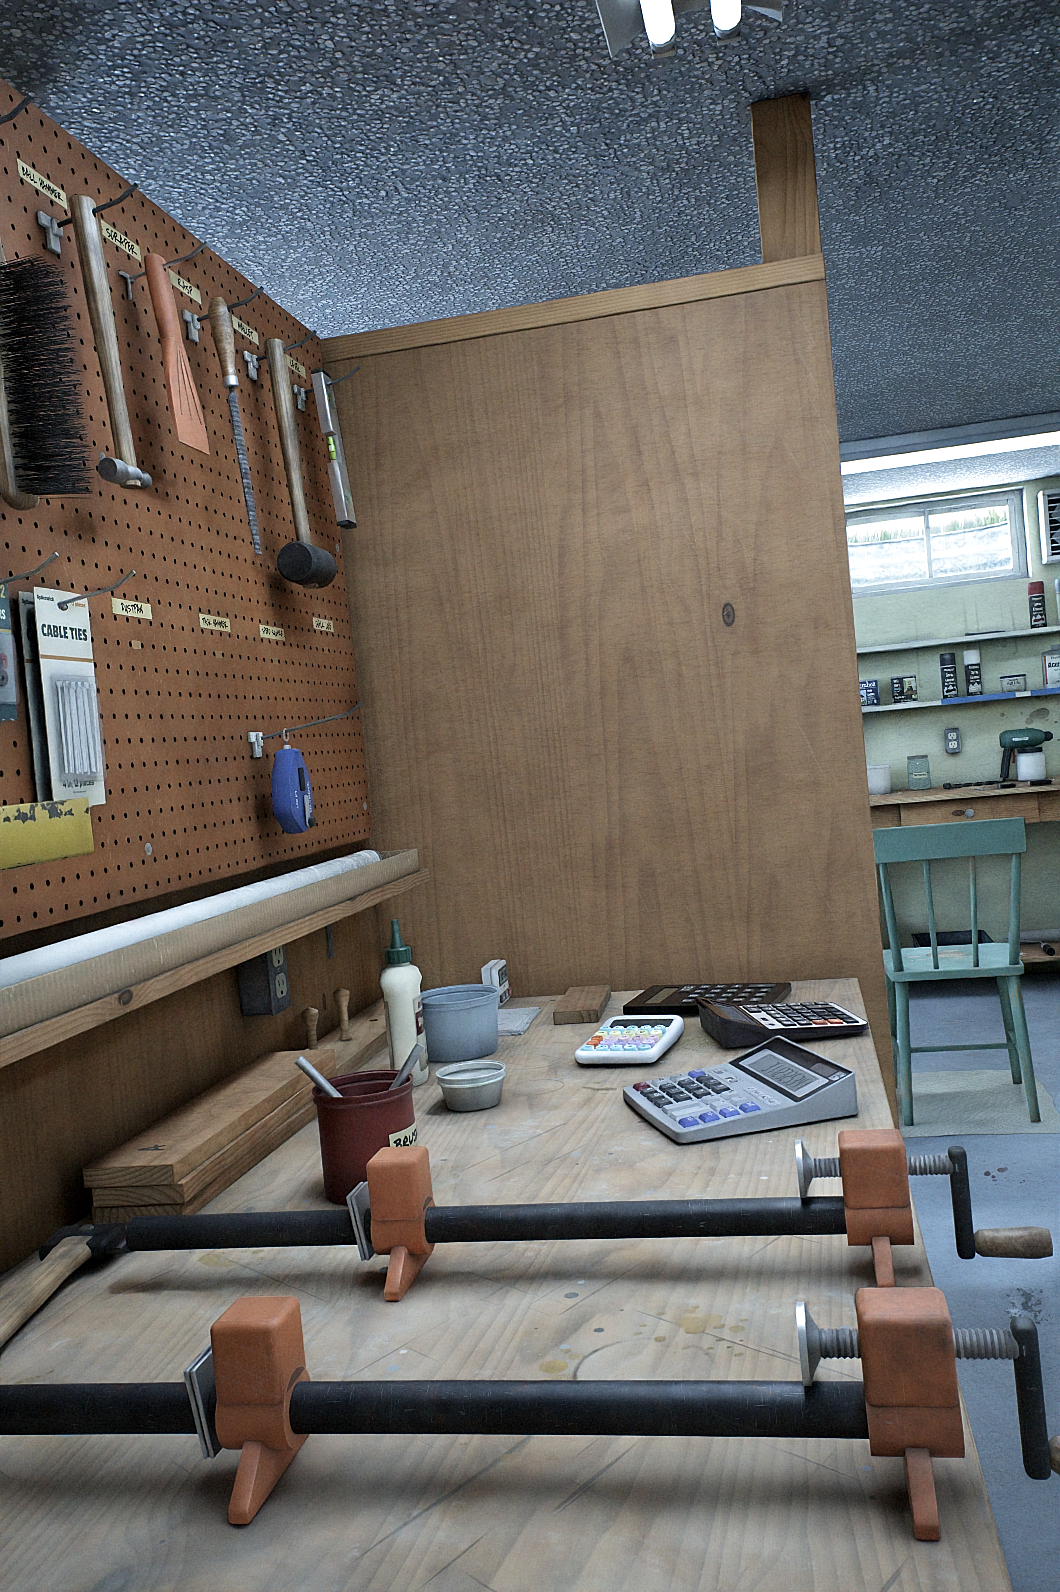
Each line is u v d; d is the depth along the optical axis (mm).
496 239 2424
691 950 2070
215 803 1552
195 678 1530
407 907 2156
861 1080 1430
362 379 2113
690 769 2051
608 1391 701
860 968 2021
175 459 1532
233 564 1666
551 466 2063
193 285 1626
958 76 1992
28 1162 1175
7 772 1153
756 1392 685
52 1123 1216
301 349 1985
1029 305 3177
